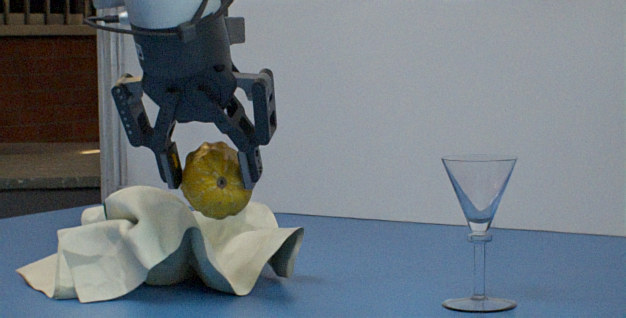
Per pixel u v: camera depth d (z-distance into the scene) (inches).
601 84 58.41
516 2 60.42
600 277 48.18
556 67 59.59
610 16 57.85
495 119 61.62
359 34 65.46
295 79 67.92
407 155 64.54
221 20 39.57
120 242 45.18
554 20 59.42
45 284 47.59
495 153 61.78
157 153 42.29
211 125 71.36
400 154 64.76
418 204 64.44
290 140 68.46
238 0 69.55
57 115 202.34
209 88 40.47
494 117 61.64
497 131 61.62
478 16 61.61
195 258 47.98
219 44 39.55
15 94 194.64
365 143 65.86
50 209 84.88
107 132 74.57
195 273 49.20
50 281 47.74
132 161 74.89
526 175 60.97
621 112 57.99
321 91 67.07
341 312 42.70
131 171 75.01
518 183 61.24
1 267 52.54
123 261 45.32
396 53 64.35
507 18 60.77
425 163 64.00
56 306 44.24
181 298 45.52
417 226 63.22
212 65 39.52
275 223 51.53
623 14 57.49
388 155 65.16
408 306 43.50
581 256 53.17
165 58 39.01
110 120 74.00
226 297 45.62
